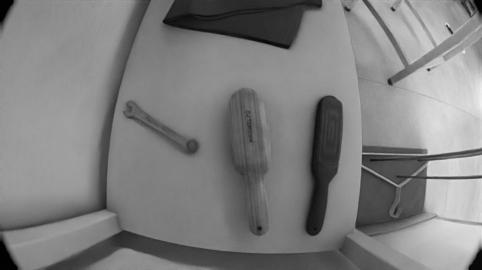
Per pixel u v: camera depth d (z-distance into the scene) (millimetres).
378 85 551
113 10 274
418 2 658
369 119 532
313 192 291
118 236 326
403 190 487
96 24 240
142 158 300
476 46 676
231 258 332
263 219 245
